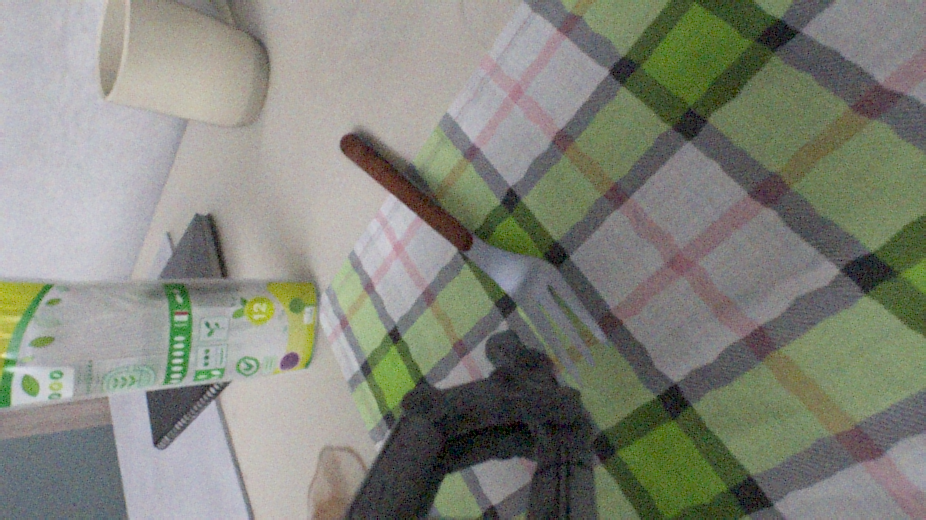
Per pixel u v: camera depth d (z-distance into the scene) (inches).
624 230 6.58
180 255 16.59
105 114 16.79
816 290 5.14
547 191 7.42
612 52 6.76
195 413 16.24
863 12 4.94
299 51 12.68
